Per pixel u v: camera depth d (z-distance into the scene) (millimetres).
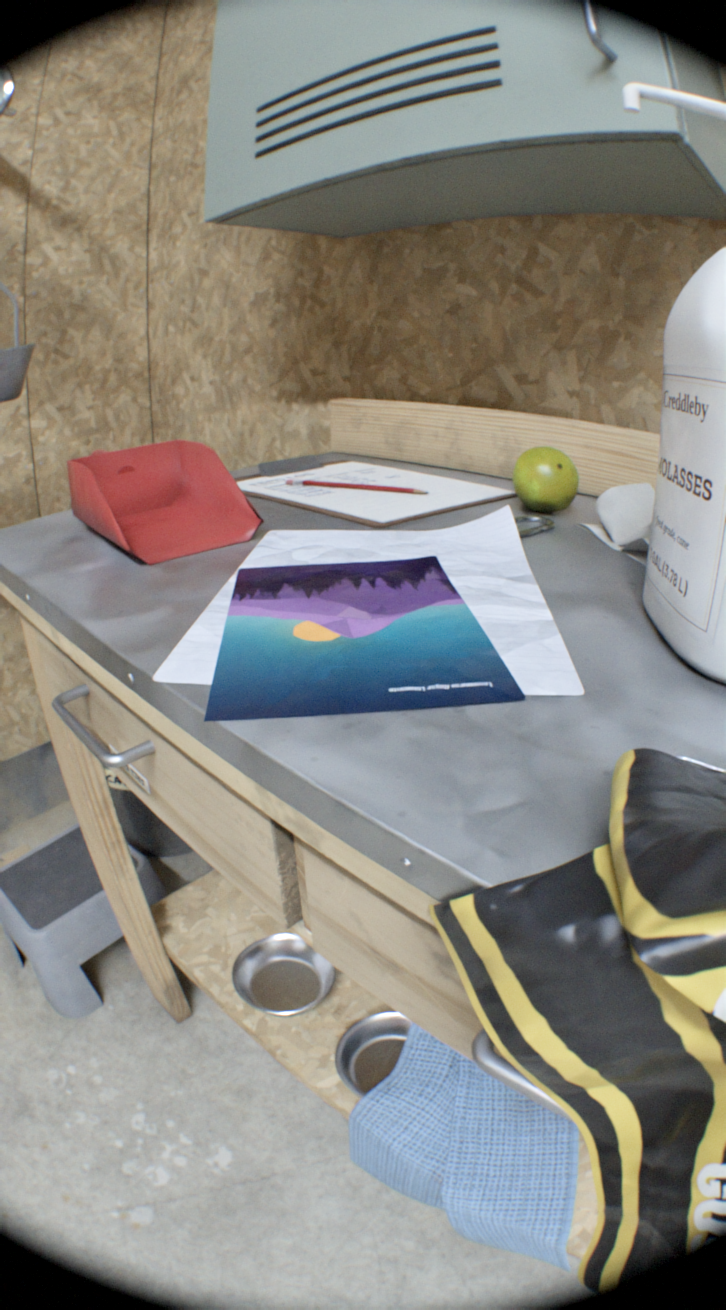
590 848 201
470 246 719
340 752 257
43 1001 972
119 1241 531
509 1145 570
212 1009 1014
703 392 264
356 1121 625
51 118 863
